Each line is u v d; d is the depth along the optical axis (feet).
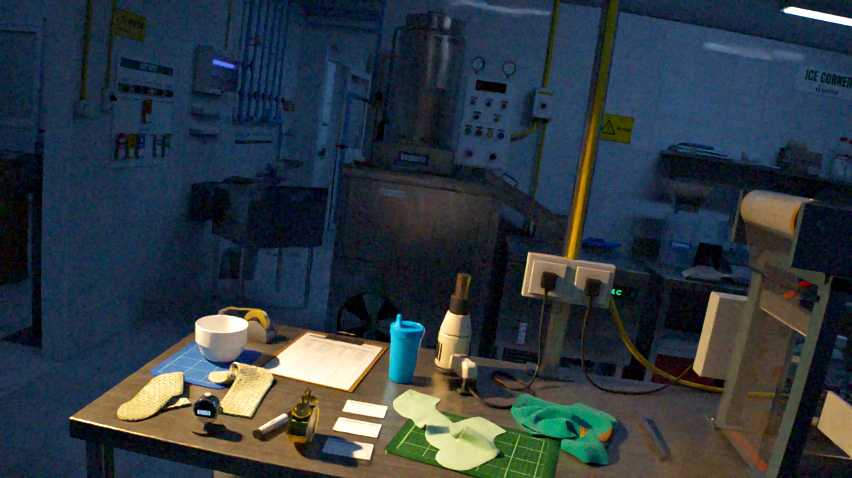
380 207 9.531
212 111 13.634
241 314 13.594
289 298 15.434
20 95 21.449
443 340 4.896
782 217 3.596
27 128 21.524
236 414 3.741
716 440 4.289
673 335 10.537
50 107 8.986
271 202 13.205
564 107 11.255
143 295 12.357
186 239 14.039
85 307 10.296
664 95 11.041
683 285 9.458
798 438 3.589
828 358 3.479
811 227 3.385
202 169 14.313
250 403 3.914
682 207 10.319
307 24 20.096
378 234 9.614
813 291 10.079
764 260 4.008
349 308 10.371
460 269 9.603
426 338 9.862
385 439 3.751
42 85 21.300
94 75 9.492
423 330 4.584
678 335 10.579
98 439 3.383
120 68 10.150
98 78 9.617
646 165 11.316
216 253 14.273
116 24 9.807
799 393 3.557
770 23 17.144
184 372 4.234
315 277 17.827
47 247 9.433
